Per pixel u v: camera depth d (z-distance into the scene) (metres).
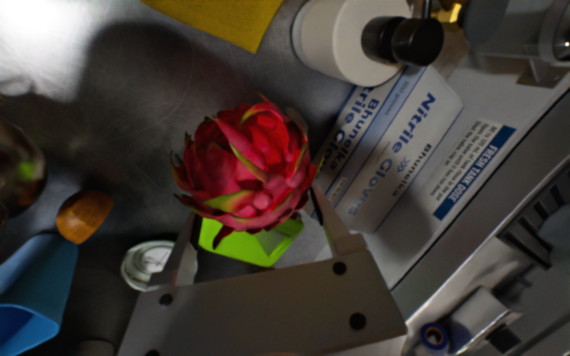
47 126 0.216
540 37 0.174
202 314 0.101
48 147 0.224
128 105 0.233
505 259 0.396
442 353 0.393
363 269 0.107
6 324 0.223
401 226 0.339
